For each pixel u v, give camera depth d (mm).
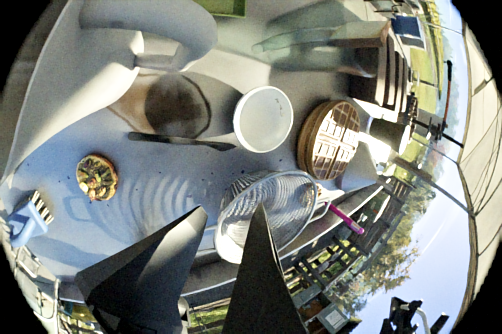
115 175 165
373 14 1173
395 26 1404
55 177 114
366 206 2338
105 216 182
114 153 162
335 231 3254
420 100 4094
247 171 272
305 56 224
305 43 212
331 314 1802
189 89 178
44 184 101
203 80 180
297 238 402
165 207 229
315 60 235
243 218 316
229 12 143
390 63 242
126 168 178
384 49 211
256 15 162
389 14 1062
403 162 1459
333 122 263
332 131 274
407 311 82
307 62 230
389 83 270
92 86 50
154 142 185
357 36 170
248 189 192
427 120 1419
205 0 122
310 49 221
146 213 217
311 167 287
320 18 197
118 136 157
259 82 214
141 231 224
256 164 274
